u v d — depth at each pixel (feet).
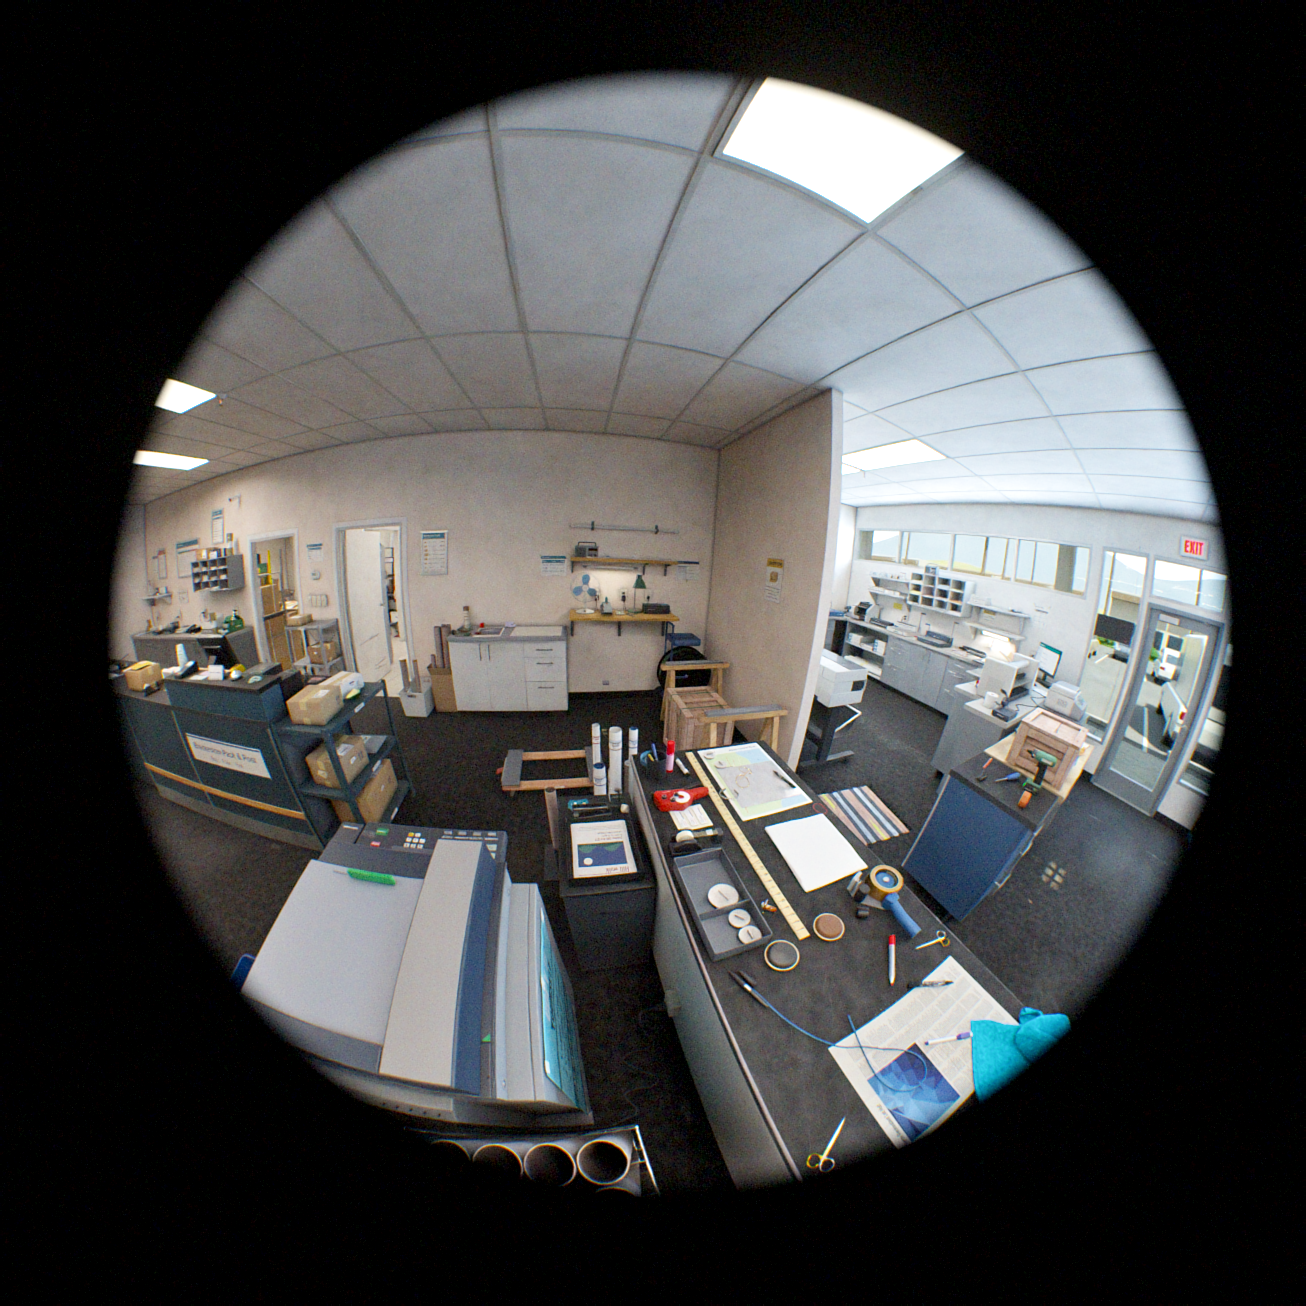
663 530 11.912
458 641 9.642
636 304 3.877
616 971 3.521
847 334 3.889
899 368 4.371
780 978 1.640
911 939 1.724
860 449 9.254
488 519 10.331
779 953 1.807
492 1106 0.745
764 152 1.068
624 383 6.835
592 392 7.312
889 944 1.722
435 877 1.636
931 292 2.290
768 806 3.663
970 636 12.162
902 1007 1.171
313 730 3.547
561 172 1.331
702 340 4.876
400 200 1.033
